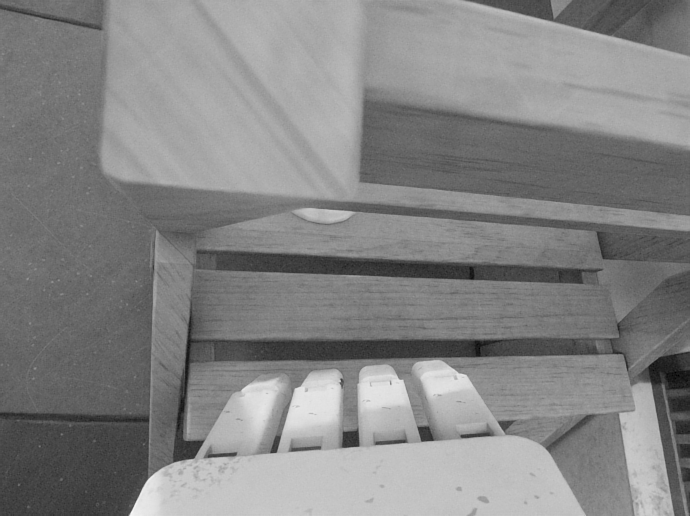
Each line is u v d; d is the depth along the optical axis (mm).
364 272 930
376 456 102
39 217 783
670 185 106
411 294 408
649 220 232
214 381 341
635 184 108
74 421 716
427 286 415
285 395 182
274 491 95
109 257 797
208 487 98
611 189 117
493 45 62
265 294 370
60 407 713
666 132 71
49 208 791
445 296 418
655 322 435
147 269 810
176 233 258
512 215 210
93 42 903
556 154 82
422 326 403
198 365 341
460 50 61
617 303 666
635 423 619
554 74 65
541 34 64
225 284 364
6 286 738
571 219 219
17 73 842
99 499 693
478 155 87
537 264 459
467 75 61
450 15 60
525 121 65
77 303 762
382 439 126
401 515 87
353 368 374
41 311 743
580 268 475
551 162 89
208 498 95
